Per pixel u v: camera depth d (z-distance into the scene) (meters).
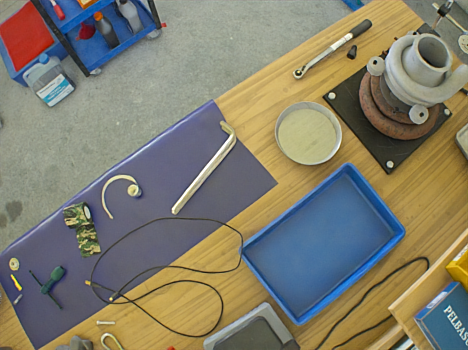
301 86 0.896
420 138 0.836
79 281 0.781
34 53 1.787
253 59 1.894
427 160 0.832
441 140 0.845
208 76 1.875
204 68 1.889
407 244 0.779
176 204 0.804
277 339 0.635
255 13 1.979
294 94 0.891
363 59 0.914
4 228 1.687
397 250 0.776
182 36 1.952
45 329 0.748
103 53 1.804
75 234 0.812
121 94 1.868
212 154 0.855
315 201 0.814
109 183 0.844
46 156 1.789
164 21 1.988
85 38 1.827
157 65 1.907
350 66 0.909
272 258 0.783
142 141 1.790
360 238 0.786
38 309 0.761
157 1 2.035
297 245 0.788
